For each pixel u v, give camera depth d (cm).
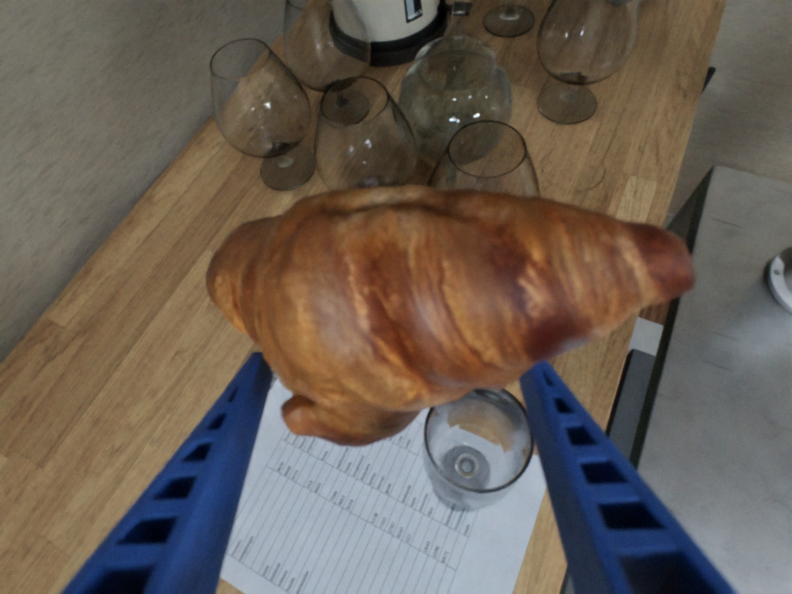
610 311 9.0
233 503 10.7
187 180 60.7
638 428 60.0
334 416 11.4
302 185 58.1
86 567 8.2
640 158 54.3
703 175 129.3
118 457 44.9
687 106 57.2
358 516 40.2
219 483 10.0
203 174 60.9
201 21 61.0
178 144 64.6
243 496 41.9
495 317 8.8
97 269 55.6
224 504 10.2
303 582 38.3
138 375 48.6
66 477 44.6
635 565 8.0
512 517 38.8
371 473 41.7
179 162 62.4
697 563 7.3
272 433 44.3
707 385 57.9
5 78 43.7
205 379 47.6
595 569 7.7
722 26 97.4
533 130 58.1
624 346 44.4
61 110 49.2
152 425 46.0
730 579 48.8
